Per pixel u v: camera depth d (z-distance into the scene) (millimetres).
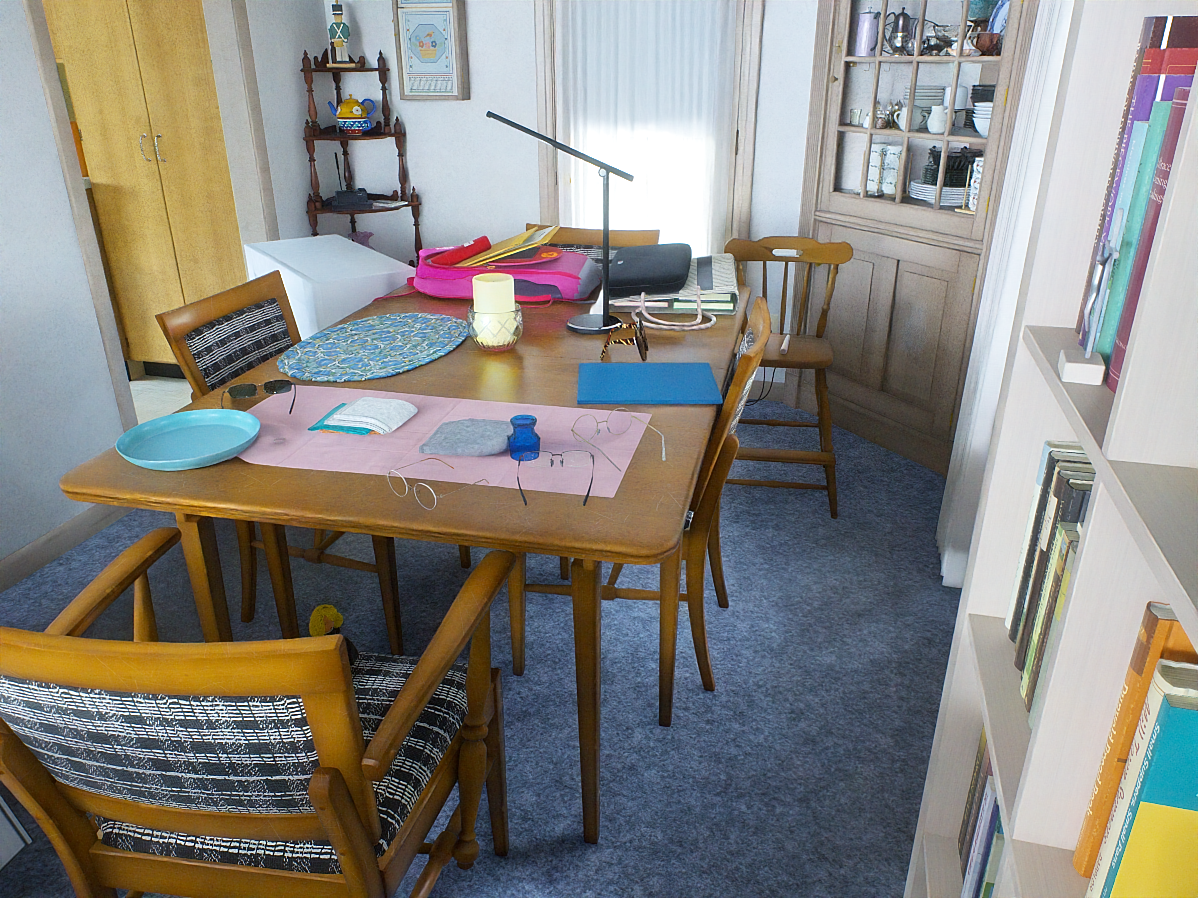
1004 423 996
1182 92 669
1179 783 614
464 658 2276
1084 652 695
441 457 1596
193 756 1005
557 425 1733
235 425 1713
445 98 3732
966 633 1109
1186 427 611
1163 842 635
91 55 3600
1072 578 684
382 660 1526
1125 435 624
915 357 3258
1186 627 469
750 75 3464
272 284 2432
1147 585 661
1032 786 755
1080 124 865
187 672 904
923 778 1897
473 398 1871
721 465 1912
